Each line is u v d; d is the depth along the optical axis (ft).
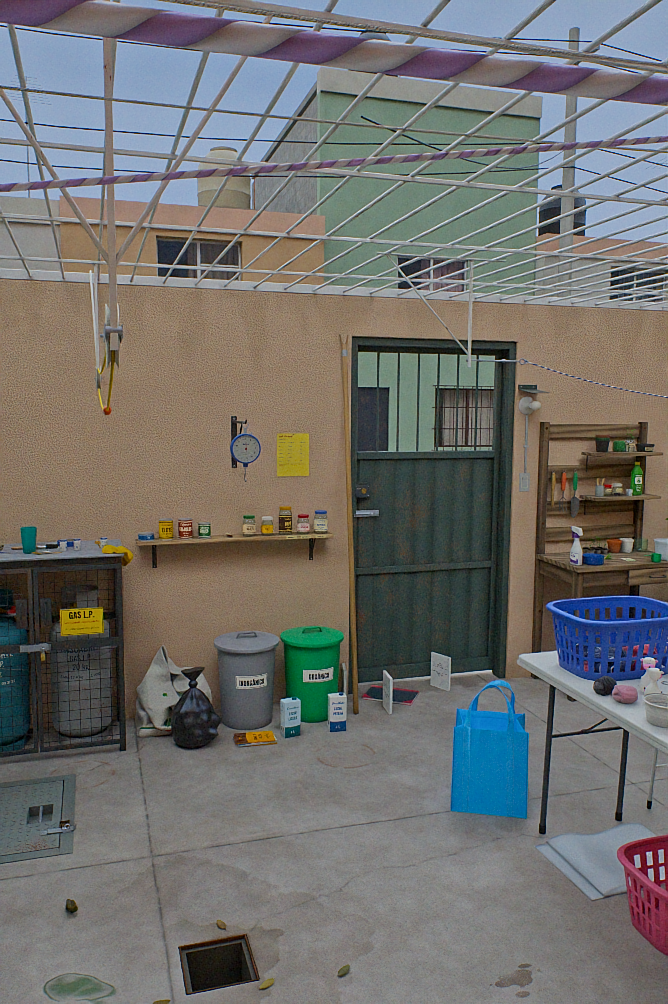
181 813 11.204
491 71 0.425
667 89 0.455
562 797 11.733
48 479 13.728
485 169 7.154
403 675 16.522
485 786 11.194
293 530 15.106
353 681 14.826
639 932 8.698
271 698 14.331
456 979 7.988
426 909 9.097
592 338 16.508
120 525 14.167
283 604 15.215
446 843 10.476
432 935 8.650
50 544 13.329
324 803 11.512
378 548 16.096
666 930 8.735
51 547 13.191
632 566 15.516
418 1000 7.702
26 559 12.369
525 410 16.181
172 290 13.971
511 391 16.179
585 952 8.396
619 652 9.545
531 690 16.166
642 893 9.423
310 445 15.014
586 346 16.489
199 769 12.563
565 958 8.302
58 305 13.461
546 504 16.452
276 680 15.347
